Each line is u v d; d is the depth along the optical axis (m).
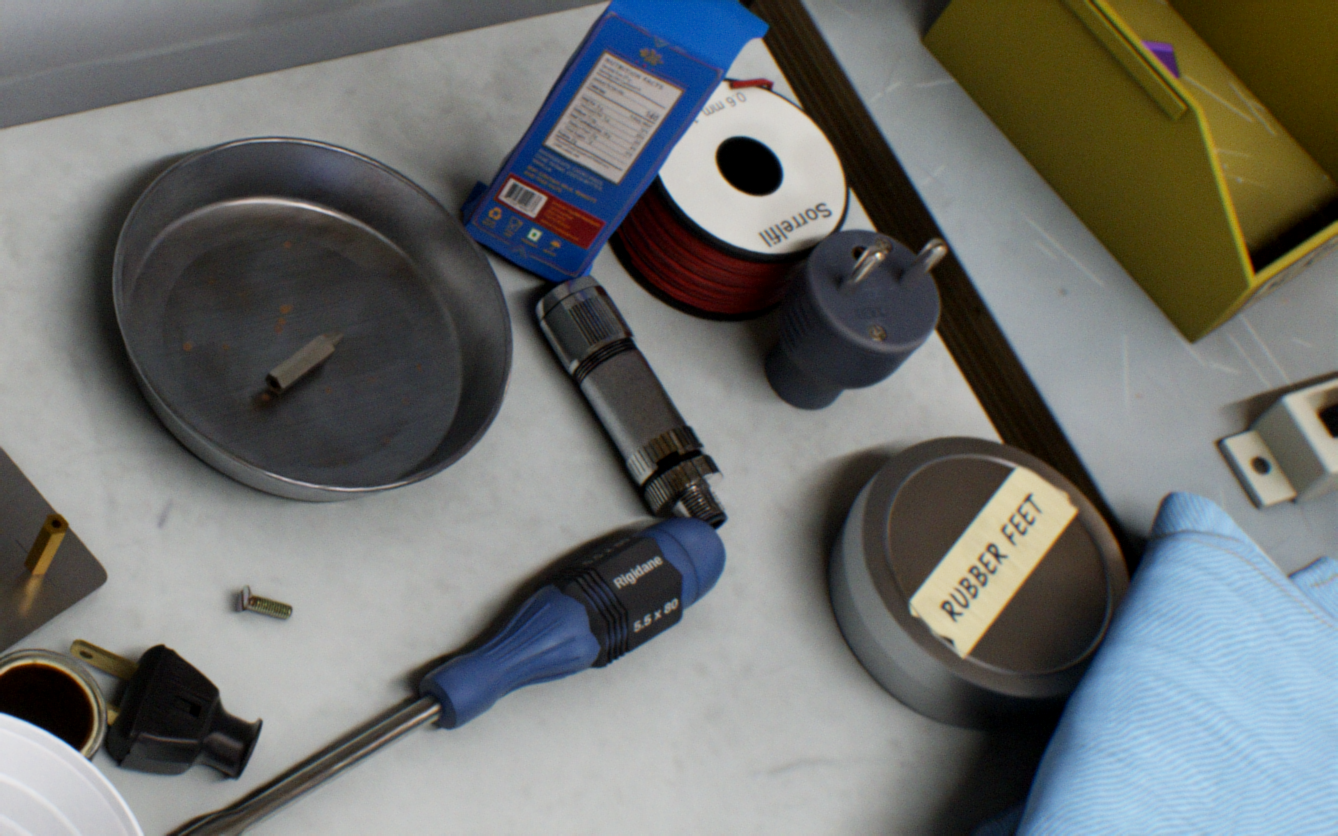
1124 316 0.929
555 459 0.845
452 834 0.778
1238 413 0.922
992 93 0.951
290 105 0.883
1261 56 0.980
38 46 0.865
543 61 0.917
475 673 0.783
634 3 0.786
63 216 0.841
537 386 0.856
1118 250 0.938
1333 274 0.962
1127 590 0.843
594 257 0.856
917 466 0.844
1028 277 0.927
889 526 0.832
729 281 0.870
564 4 0.976
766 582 0.844
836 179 0.881
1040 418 0.908
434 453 0.828
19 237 0.834
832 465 0.870
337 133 0.882
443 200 0.880
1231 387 0.927
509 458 0.841
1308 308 0.952
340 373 0.838
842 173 0.883
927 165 0.939
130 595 0.787
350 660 0.796
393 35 0.946
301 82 0.888
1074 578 0.840
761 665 0.830
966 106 0.956
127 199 0.850
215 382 0.825
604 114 0.813
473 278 0.847
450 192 0.882
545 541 0.831
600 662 0.800
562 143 0.827
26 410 0.807
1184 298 0.926
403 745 0.787
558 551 0.830
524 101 0.907
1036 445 0.912
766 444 0.868
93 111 0.862
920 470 0.844
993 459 0.853
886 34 0.962
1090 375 0.914
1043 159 0.946
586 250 0.854
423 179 0.882
